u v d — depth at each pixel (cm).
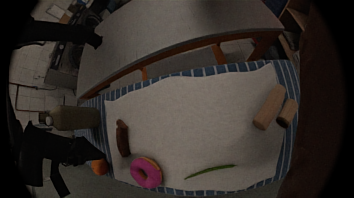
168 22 24.7
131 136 28.6
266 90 19.6
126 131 28.4
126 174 28.3
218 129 22.4
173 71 87.4
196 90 24.6
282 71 18.3
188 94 25.1
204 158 22.5
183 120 24.8
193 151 23.4
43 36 8.5
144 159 24.0
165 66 90.0
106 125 32.3
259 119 16.8
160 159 25.5
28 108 40.7
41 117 12.4
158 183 21.8
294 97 16.6
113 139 30.7
